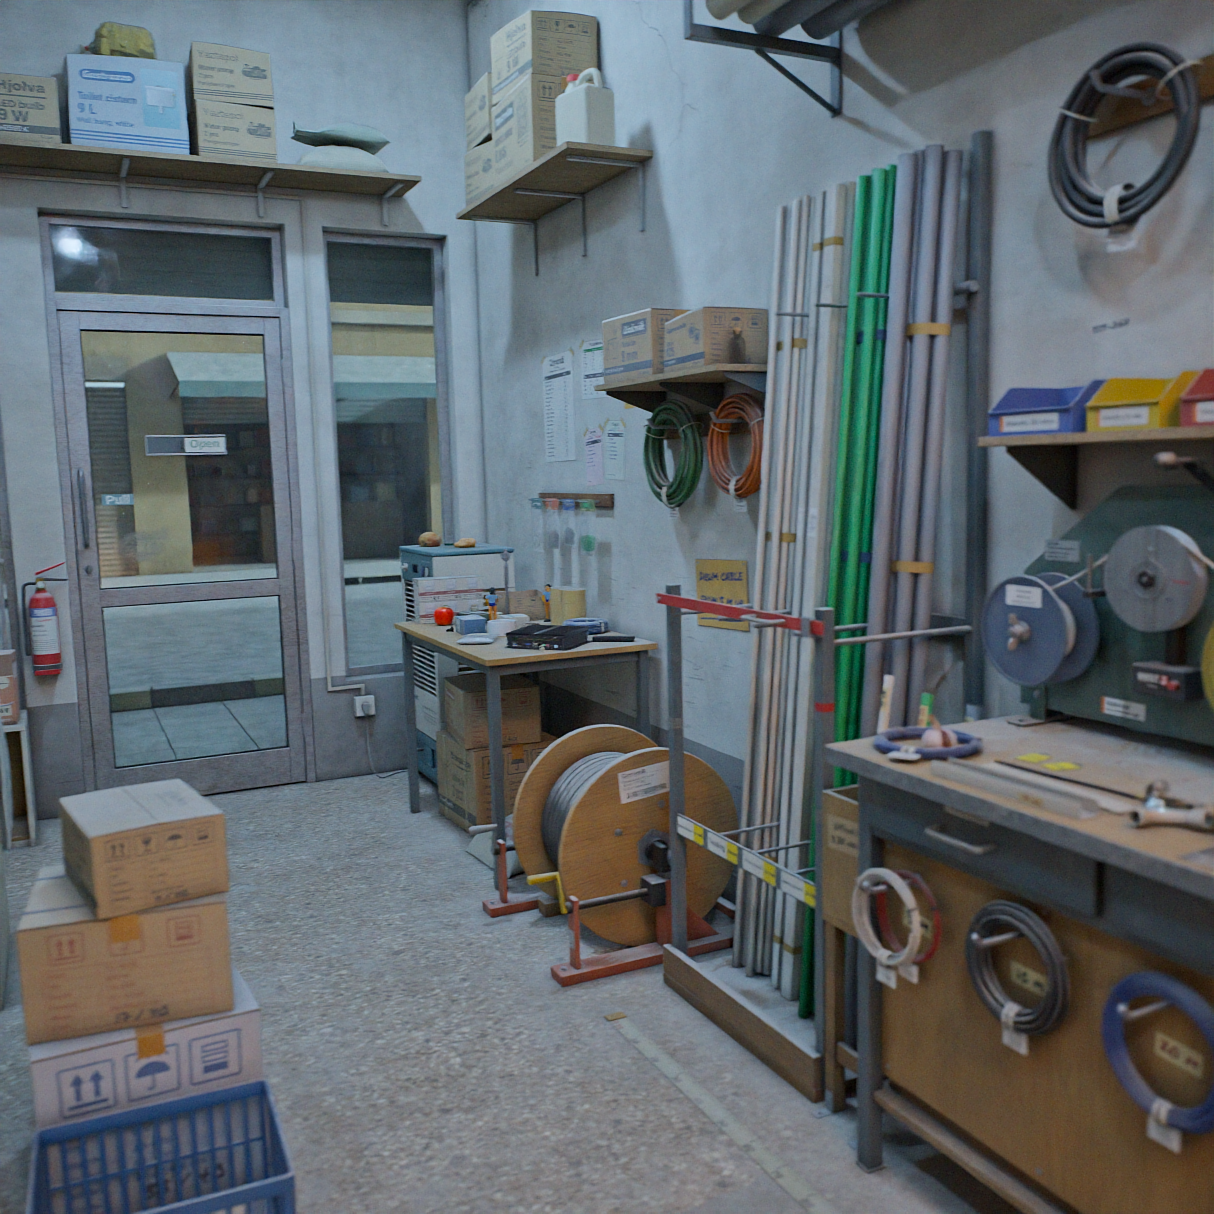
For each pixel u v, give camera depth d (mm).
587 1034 2805
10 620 4681
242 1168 2214
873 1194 2162
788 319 2877
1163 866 1496
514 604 4540
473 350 5317
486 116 4265
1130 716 2089
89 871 2102
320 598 5121
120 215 4665
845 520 2703
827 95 2908
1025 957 1854
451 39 5130
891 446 2506
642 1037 2779
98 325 4635
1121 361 2180
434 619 4503
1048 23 2272
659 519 3882
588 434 4333
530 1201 2167
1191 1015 1543
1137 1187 1687
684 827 2965
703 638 3677
